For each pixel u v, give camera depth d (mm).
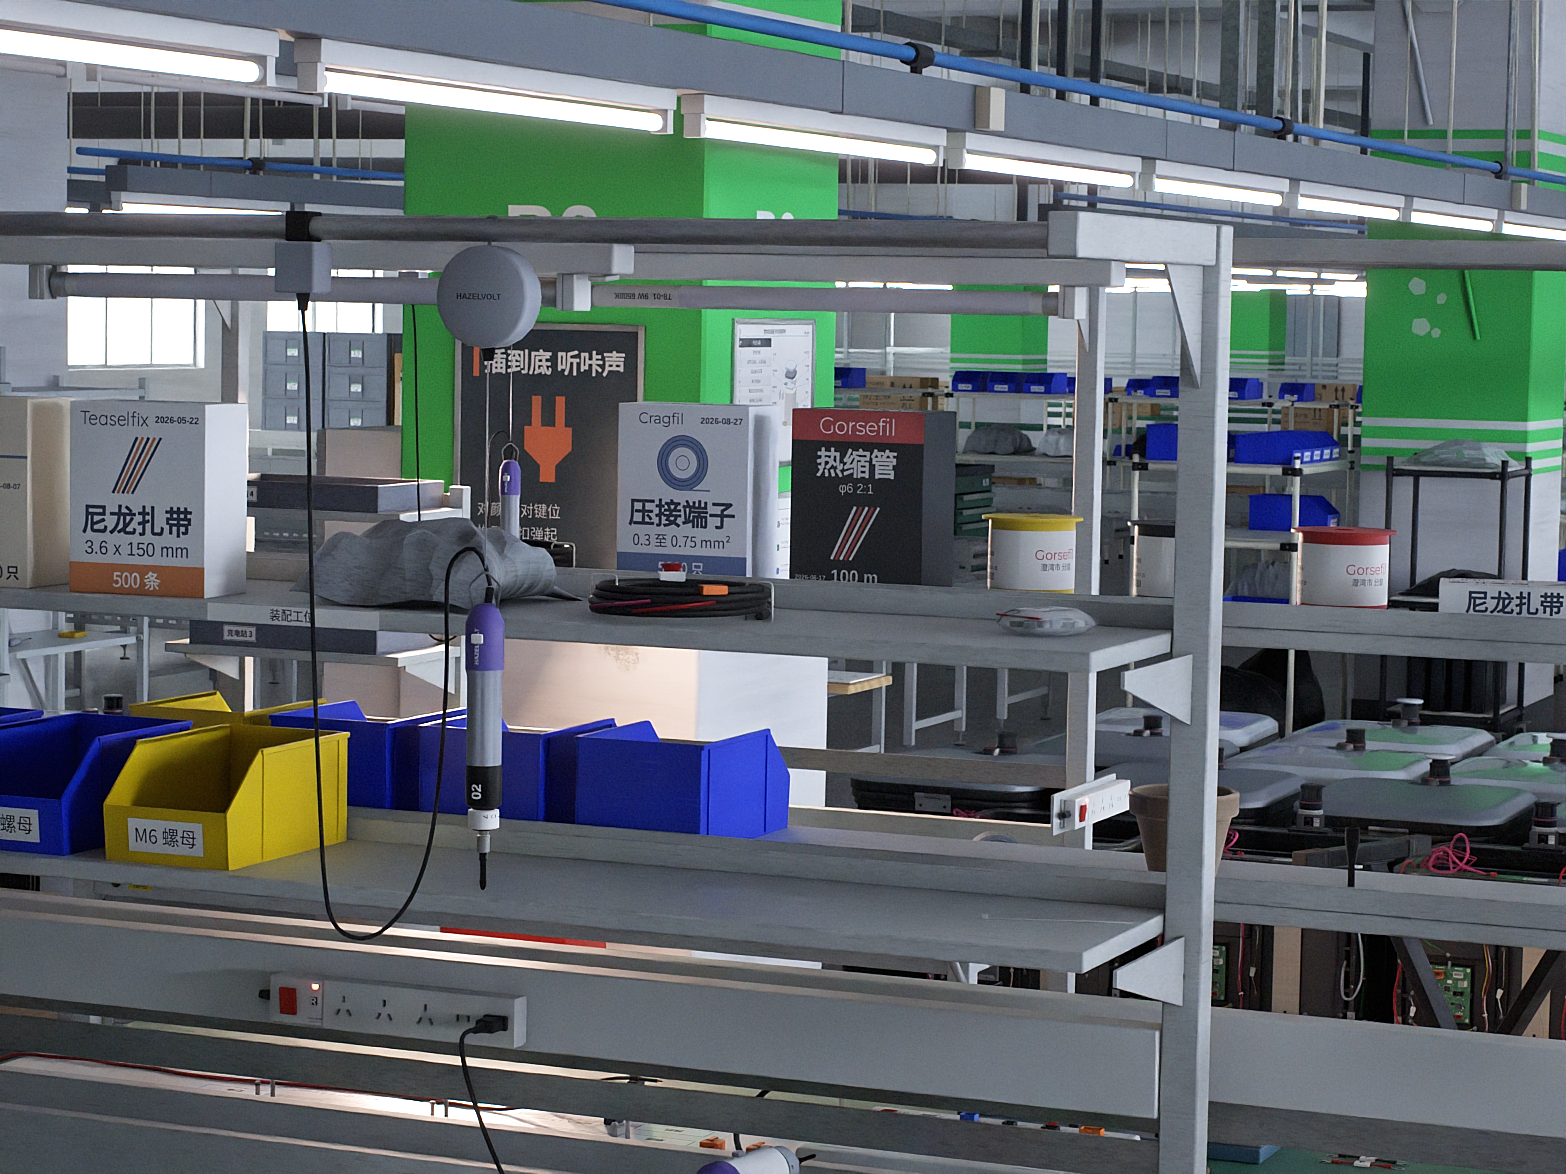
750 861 3834
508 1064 4876
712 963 3952
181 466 3780
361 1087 4005
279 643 6781
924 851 4018
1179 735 3610
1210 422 3578
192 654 6932
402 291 3638
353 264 3645
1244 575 15931
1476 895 3788
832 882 3790
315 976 3988
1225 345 3591
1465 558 15539
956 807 9614
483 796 3446
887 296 4109
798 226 3293
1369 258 3885
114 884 6644
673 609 3581
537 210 7786
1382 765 9954
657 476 4120
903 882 3768
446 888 3703
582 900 3646
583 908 3605
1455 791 9392
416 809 4167
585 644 7808
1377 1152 3691
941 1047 3725
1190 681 3598
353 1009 3956
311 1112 4146
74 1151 4164
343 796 4001
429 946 4073
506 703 7890
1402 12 15500
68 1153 4168
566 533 7804
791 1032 3789
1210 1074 3728
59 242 3779
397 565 3713
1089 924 3562
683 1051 3839
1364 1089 3666
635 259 4215
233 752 4057
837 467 4034
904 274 4087
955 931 3507
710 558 4102
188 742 3979
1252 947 8732
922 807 9643
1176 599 3603
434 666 6831
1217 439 3581
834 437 4033
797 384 8113
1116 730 10811
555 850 3923
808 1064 3784
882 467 4010
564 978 3888
